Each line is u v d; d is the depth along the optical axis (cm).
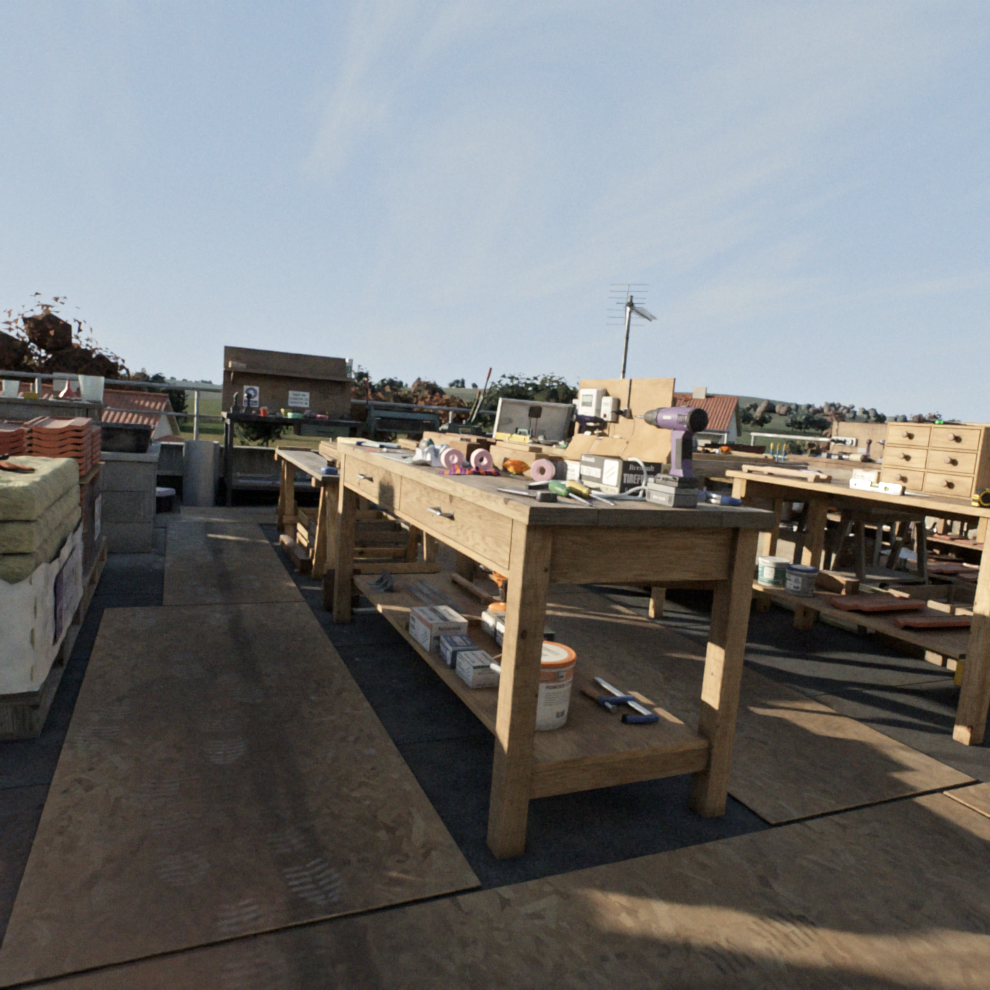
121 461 447.7
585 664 249.9
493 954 141.3
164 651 288.6
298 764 208.3
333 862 165.4
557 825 189.6
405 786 201.0
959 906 167.9
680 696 285.4
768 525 188.4
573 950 144.1
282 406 741.6
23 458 292.7
